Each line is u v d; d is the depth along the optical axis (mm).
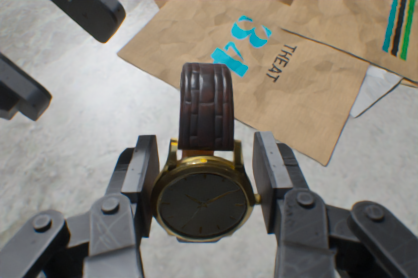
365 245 82
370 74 301
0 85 89
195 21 330
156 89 288
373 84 296
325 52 310
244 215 114
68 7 115
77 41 315
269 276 213
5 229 222
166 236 224
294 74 297
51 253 82
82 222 93
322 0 350
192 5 342
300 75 297
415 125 277
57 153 254
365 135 270
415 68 306
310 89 290
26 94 89
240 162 104
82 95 283
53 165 248
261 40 317
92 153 254
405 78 302
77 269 91
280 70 299
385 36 325
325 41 315
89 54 307
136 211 98
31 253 78
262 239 225
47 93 93
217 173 103
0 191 236
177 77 294
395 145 266
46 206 232
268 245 223
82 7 111
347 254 88
